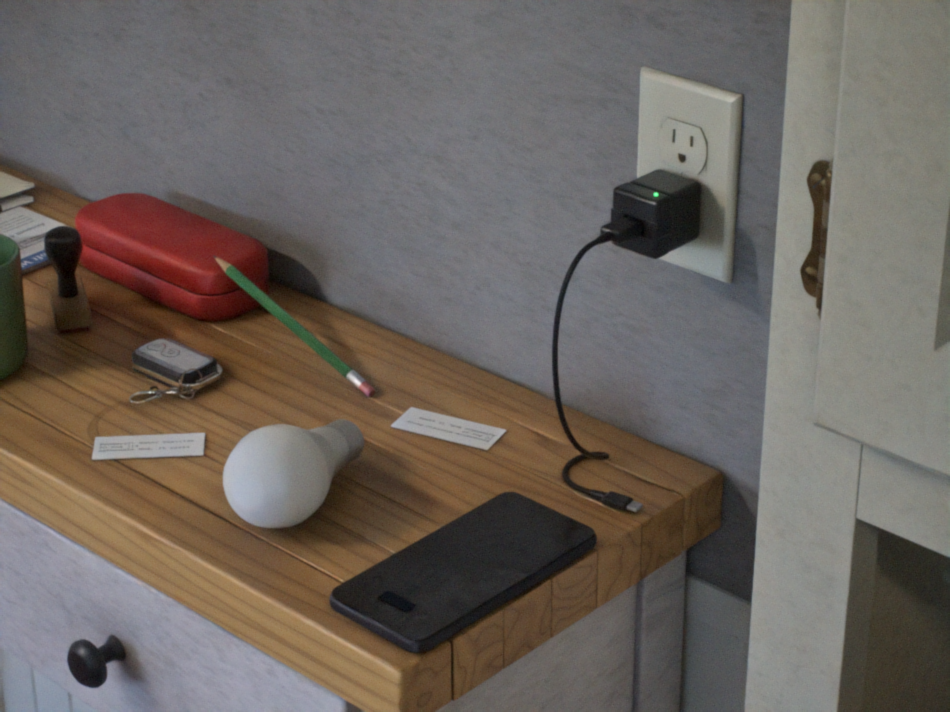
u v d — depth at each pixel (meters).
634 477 1.272
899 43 0.702
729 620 1.318
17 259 1.366
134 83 1.560
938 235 0.718
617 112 1.242
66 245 1.431
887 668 0.942
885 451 0.768
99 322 1.459
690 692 1.372
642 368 1.300
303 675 1.181
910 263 0.730
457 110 1.334
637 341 1.295
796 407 0.815
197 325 1.455
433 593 1.147
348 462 1.271
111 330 1.448
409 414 1.339
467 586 1.153
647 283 1.273
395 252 1.423
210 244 1.470
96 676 1.285
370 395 1.360
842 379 0.768
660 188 1.195
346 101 1.404
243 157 1.501
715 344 1.252
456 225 1.372
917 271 0.729
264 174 1.491
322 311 1.473
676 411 1.293
